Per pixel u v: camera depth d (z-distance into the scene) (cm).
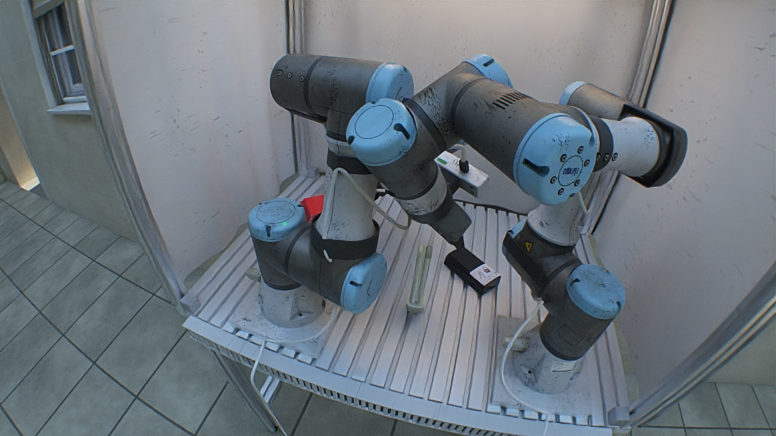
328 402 118.5
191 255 64.0
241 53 62.7
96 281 153.4
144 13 36.6
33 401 87.3
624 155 23.7
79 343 118.5
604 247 74.0
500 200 91.7
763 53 23.4
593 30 57.6
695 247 38.9
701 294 35.6
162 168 51.3
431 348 54.6
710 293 33.6
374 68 31.0
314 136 96.0
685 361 30.9
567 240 42.6
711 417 96.3
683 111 45.1
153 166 49.2
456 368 51.4
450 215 40.6
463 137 26.9
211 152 61.6
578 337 38.6
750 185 27.7
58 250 169.5
